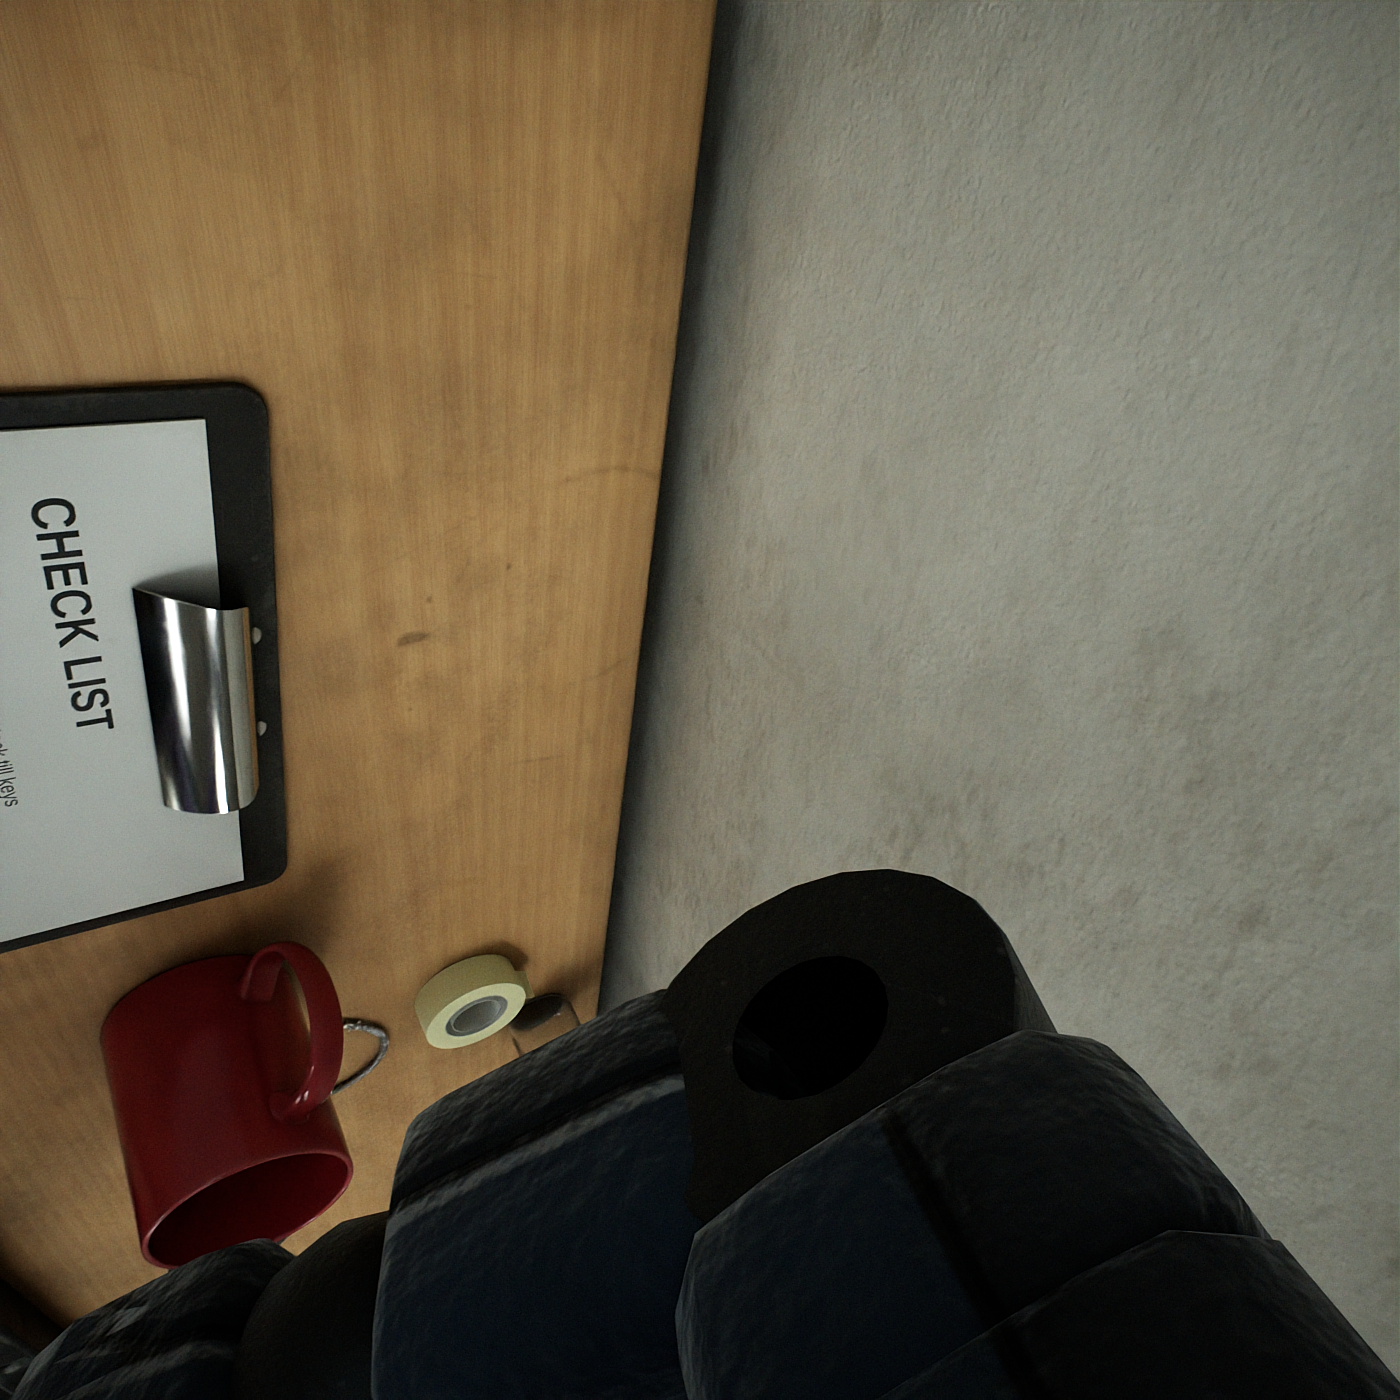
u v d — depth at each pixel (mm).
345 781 448
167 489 323
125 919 435
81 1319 53
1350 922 227
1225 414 221
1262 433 215
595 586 443
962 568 303
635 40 306
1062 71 233
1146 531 246
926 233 281
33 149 256
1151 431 238
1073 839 293
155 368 303
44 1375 51
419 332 333
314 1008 441
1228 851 249
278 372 320
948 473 298
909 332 297
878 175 291
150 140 266
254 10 259
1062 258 246
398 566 388
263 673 387
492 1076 50
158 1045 451
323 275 308
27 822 379
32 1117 495
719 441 401
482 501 387
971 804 328
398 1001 579
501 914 571
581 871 580
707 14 311
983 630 303
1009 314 264
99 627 342
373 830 477
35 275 274
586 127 316
